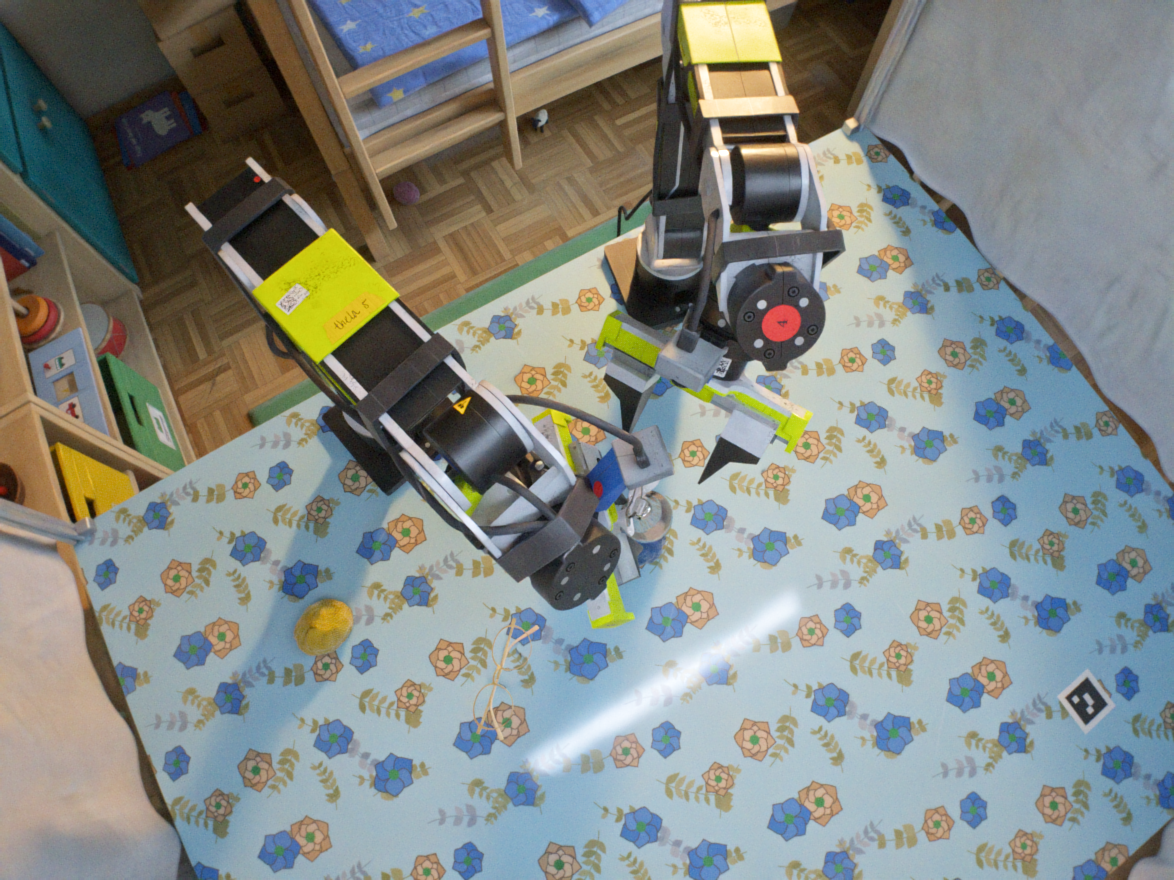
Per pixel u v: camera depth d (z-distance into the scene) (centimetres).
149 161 204.3
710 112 49.9
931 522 88.5
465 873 75.9
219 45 179.4
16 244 144.6
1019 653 83.1
